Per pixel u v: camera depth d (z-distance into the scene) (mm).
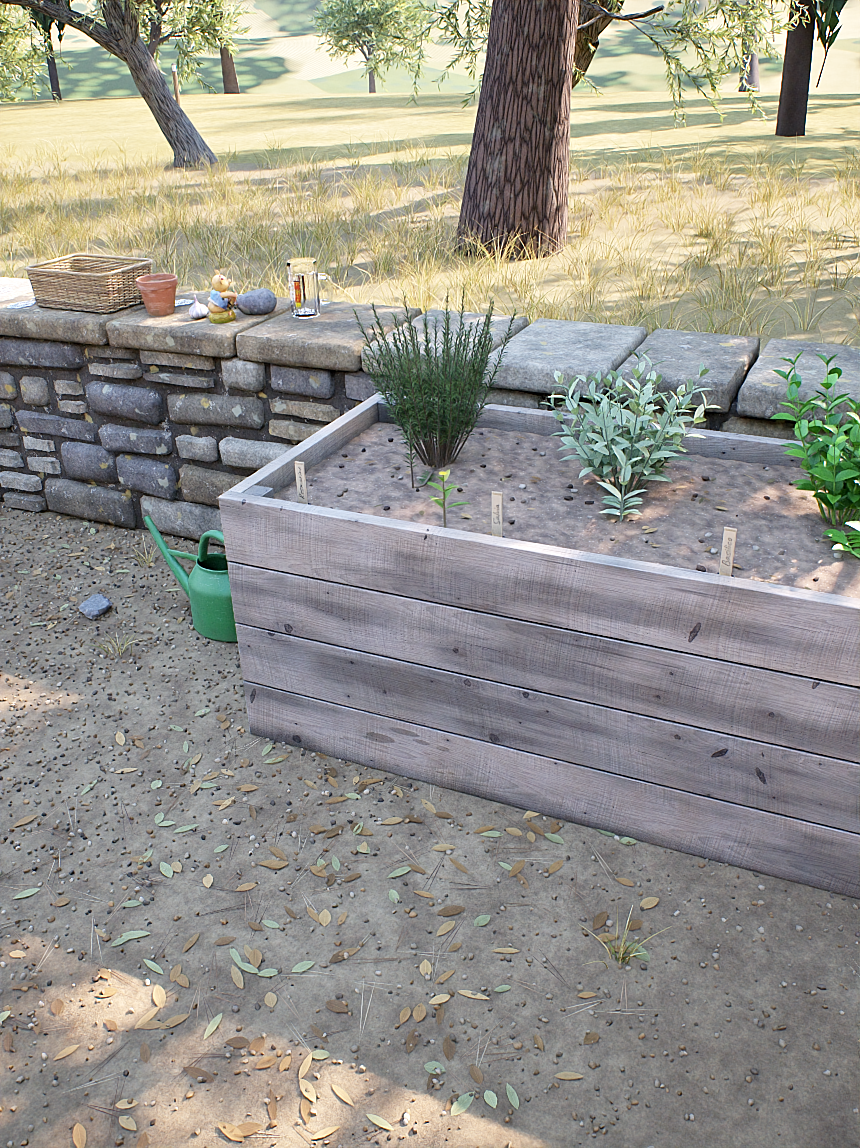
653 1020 1730
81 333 3193
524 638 2020
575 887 2012
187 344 3034
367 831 2173
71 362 3292
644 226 8035
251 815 2228
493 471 2407
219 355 3005
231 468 3238
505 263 7005
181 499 3387
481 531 2133
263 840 2155
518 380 2638
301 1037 1730
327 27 45167
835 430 1975
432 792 2278
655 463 2267
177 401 3182
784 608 1761
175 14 33016
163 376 3147
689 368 2538
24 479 3626
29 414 3506
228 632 2841
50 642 2894
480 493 2303
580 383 2575
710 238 7397
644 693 1957
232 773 2356
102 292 3179
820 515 2147
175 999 1804
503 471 2409
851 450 2070
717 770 1963
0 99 36447
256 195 10430
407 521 2057
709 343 2725
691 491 2268
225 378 3046
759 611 1783
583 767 2099
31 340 3347
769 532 2086
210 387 3134
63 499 3571
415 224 8145
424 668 2162
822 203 8761
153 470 3332
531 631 2005
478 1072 1658
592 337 2808
